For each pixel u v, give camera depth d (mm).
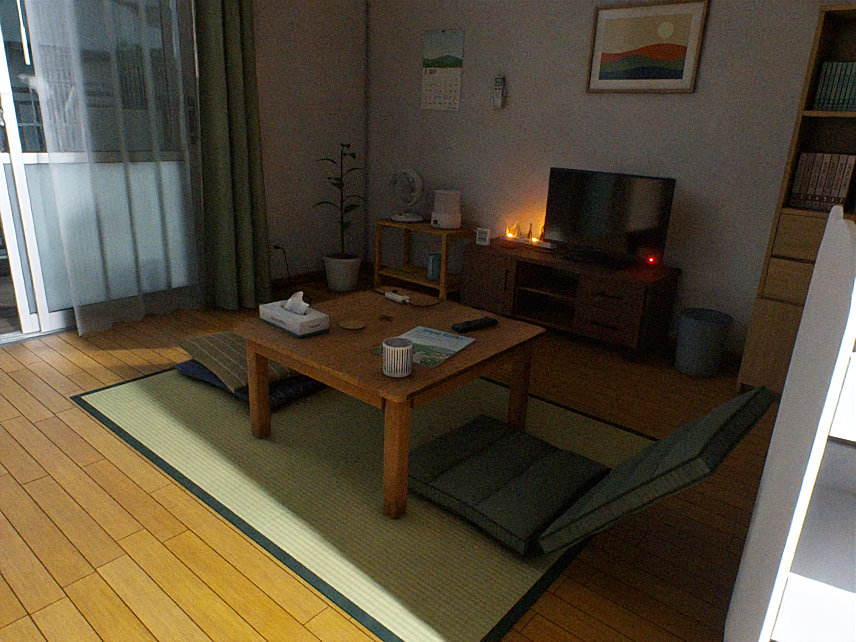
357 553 1531
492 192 3539
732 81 2618
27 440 1984
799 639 768
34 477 1790
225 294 3311
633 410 2379
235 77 2994
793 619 765
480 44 3377
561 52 3085
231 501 1713
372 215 4224
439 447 1854
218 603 1362
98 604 1345
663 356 2957
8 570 1431
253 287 3343
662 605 1411
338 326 1972
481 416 2102
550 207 3096
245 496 1738
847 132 2384
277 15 3369
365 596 1395
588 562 1540
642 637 1320
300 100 3617
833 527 997
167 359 2671
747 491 1874
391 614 1348
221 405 2268
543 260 2981
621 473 1472
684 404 2450
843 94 2216
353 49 3831
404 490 1658
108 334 2933
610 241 2908
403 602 1382
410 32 3670
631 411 2369
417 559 1519
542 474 1731
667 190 2672
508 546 1542
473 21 3374
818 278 953
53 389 2345
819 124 2437
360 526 1632
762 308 2437
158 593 1383
